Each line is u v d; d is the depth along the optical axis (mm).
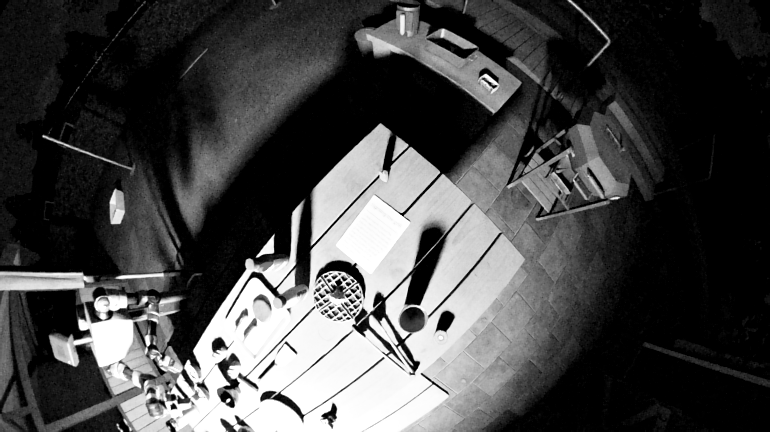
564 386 1124
